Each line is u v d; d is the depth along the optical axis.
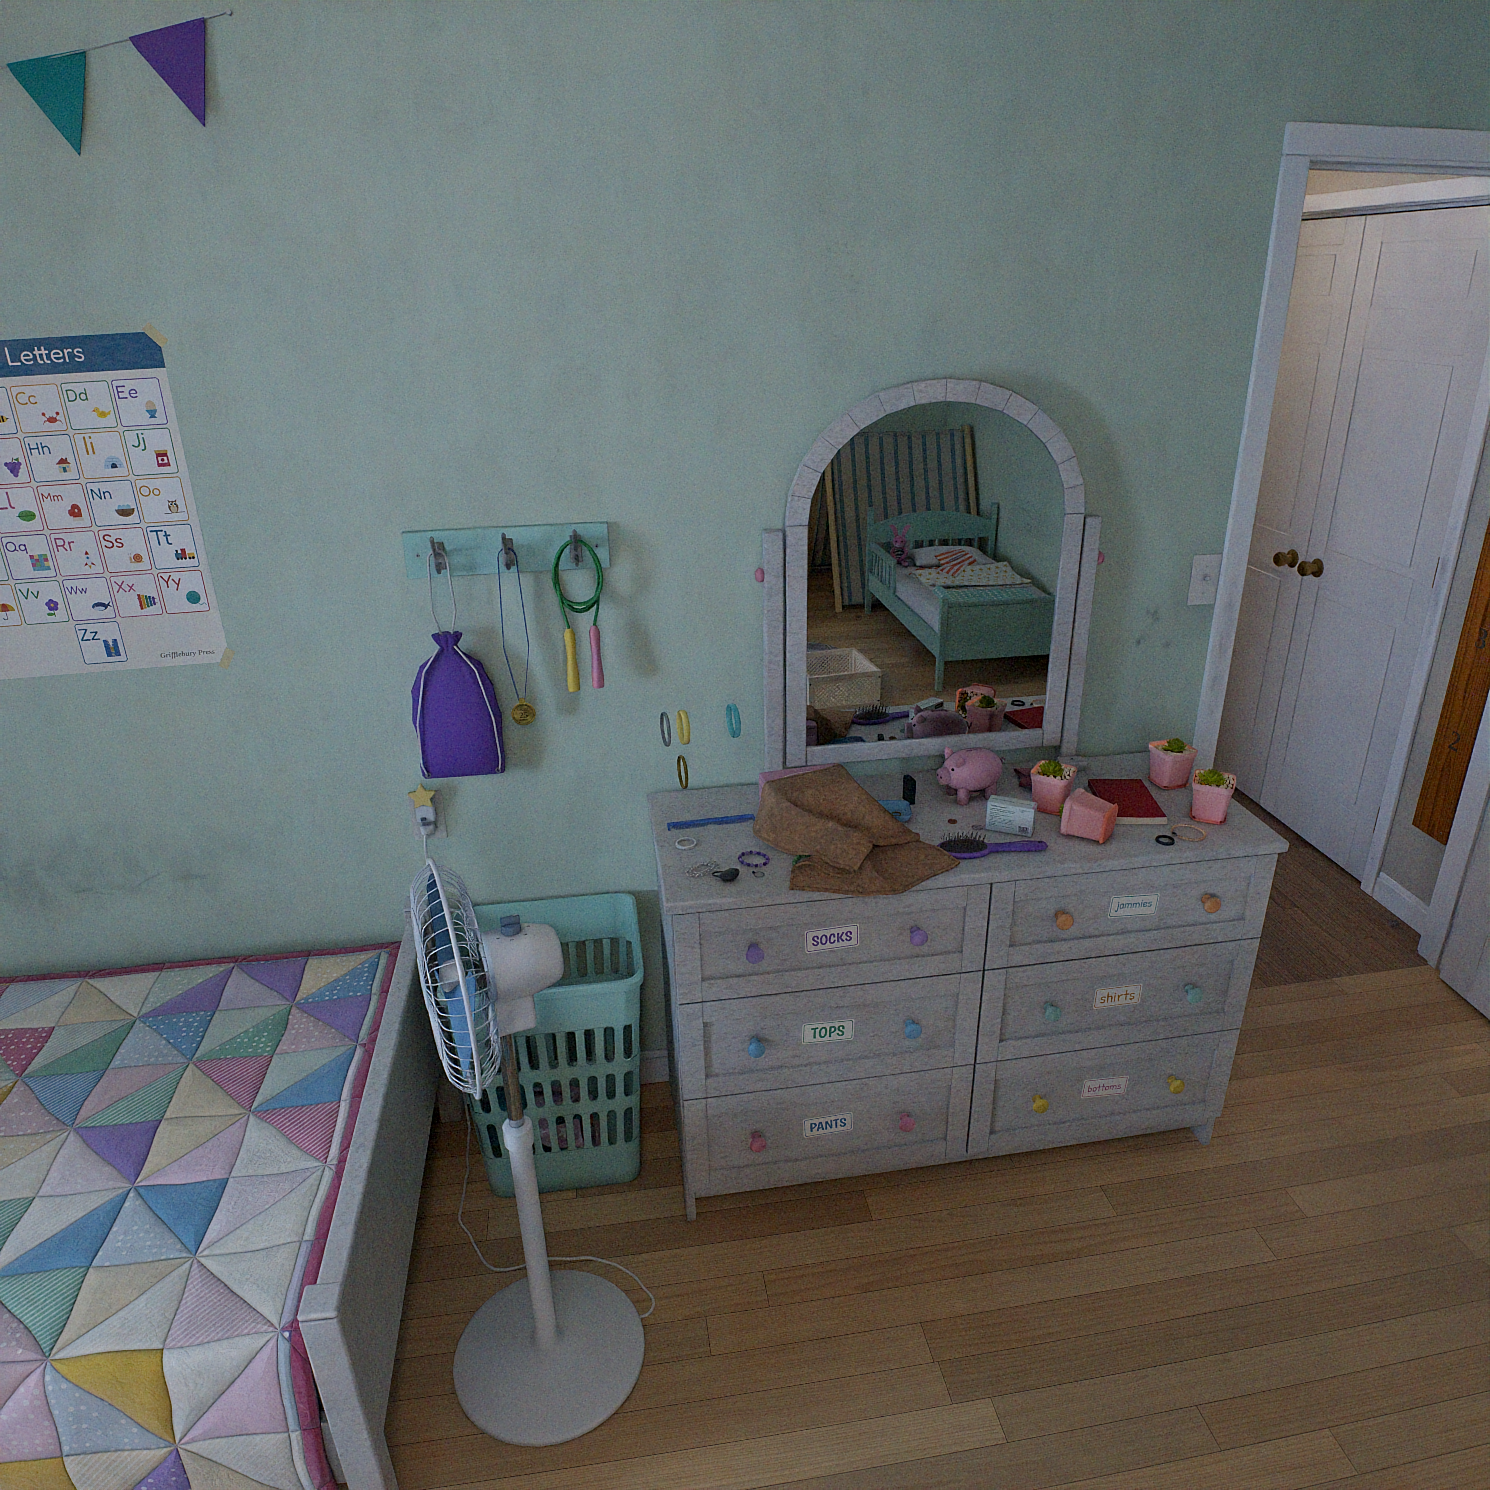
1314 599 3.480
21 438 1.813
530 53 1.717
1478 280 2.721
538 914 2.317
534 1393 1.798
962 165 1.891
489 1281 2.047
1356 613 3.288
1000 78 1.844
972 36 1.811
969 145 1.880
